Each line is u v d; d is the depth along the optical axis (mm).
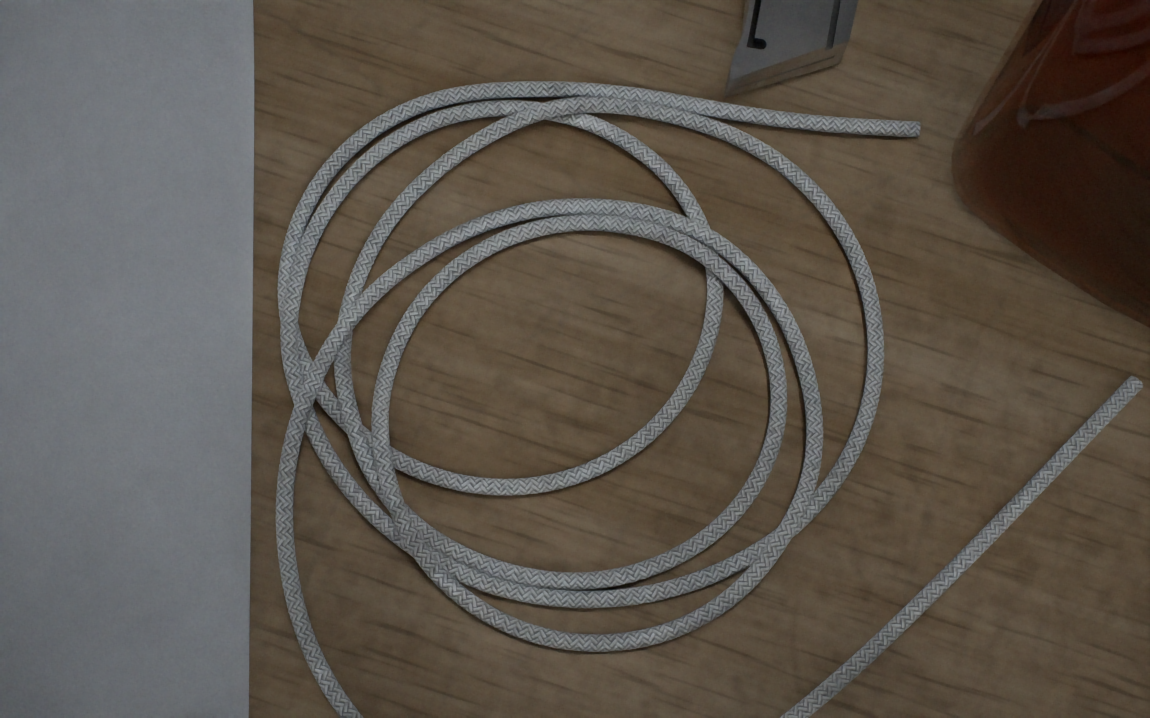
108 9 428
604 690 389
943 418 410
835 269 419
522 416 406
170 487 396
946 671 393
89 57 425
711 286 412
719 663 392
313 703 385
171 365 404
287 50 429
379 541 396
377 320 411
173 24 427
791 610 396
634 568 392
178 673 384
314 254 415
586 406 407
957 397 412
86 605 387
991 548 402
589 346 411
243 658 386
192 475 397
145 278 409
